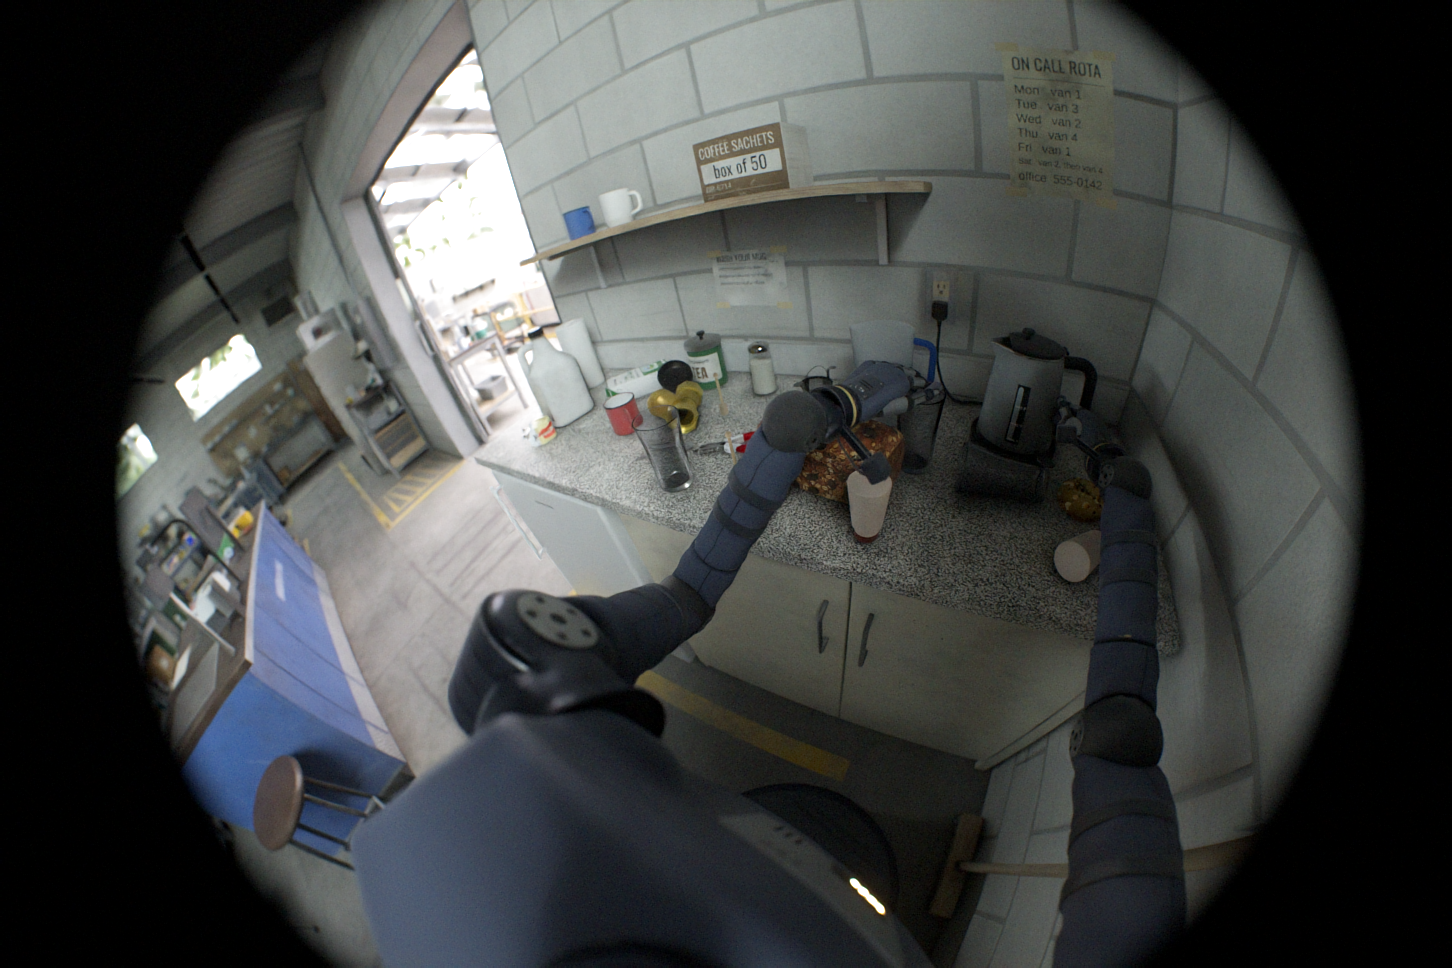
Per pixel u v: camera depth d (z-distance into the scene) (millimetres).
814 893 122
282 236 2382
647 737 188
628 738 175
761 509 460
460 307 7035
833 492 646
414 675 1499
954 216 618
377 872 78
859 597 625
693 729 1226
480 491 2673
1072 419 478
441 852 91
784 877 123
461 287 6899
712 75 593
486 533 2262
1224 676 222
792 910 94
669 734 1222
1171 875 83
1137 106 274
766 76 561
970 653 581
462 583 1951
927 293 717
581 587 1416
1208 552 312
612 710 197
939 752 1008
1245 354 242
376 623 1796
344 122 996
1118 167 374
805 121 609
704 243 921
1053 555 488
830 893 129
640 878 89
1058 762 557
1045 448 607
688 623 464
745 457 449
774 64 535
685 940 72
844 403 437
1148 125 285
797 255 840
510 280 7908
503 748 126
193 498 811
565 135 817
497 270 7525
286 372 4124
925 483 655
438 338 2633
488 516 2401
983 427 668
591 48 599
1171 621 348
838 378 995
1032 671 532
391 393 3238
